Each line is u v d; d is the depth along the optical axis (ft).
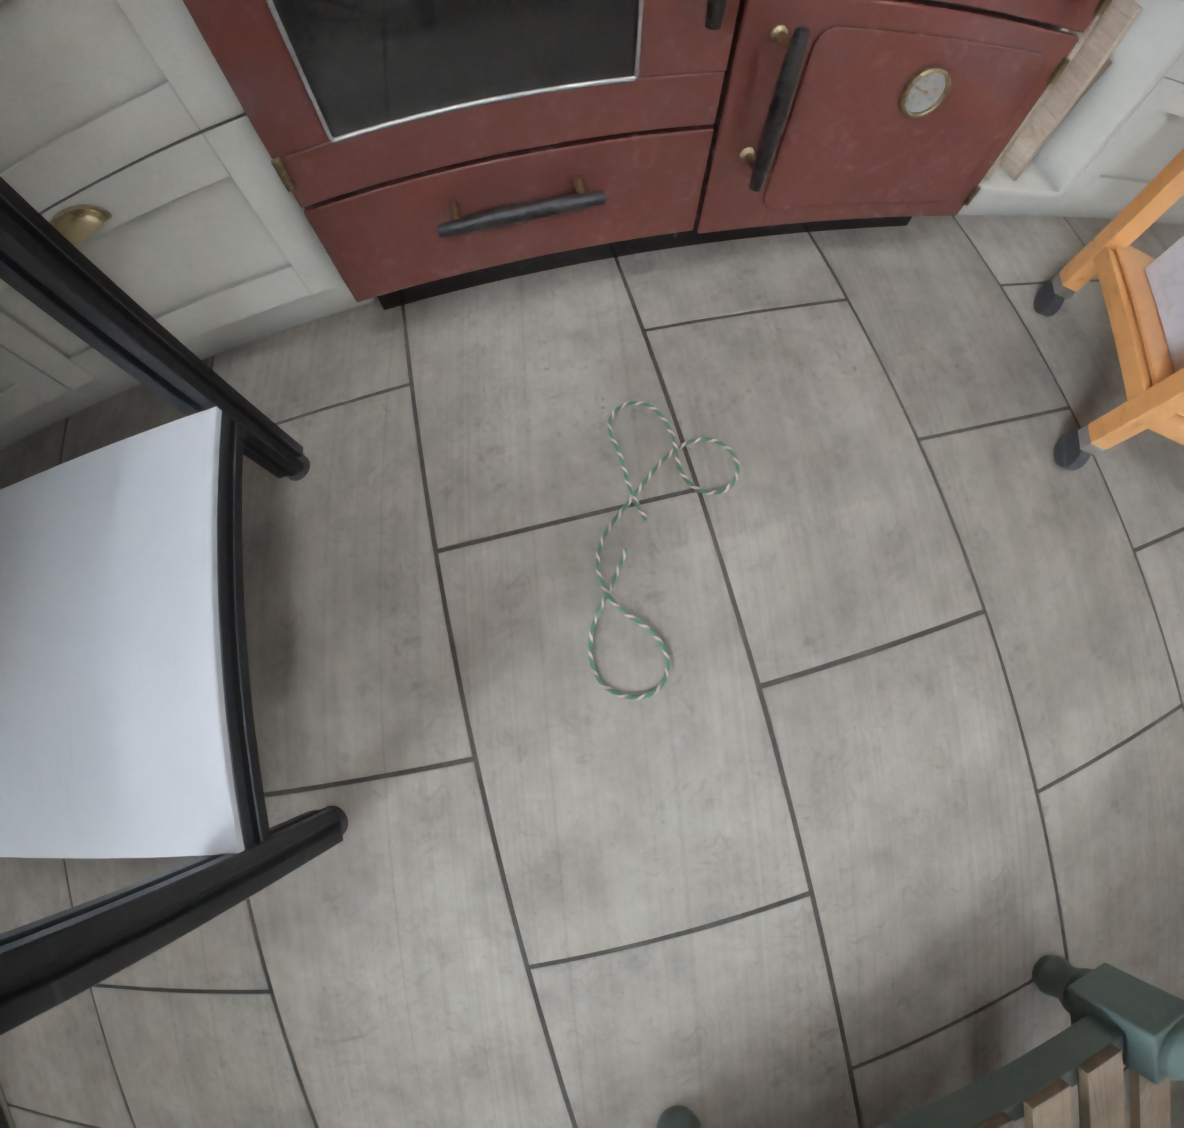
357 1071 1.748
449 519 2.429
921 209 2.422
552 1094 1.727
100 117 1.169
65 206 1.388
